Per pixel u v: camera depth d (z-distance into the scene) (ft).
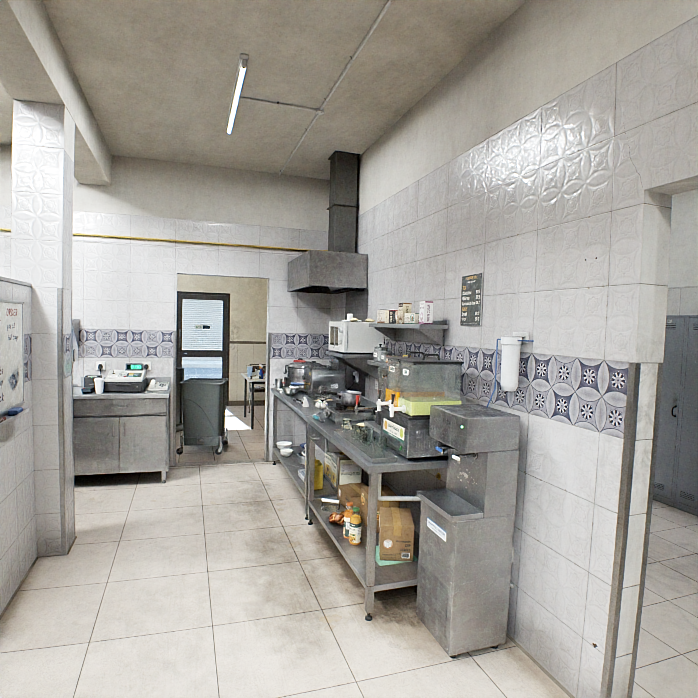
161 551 11.022
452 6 8.172
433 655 7.747
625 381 6.124
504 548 7.764
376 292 14.407
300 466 15.900
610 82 6.316
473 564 7.595
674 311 16.282
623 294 6.162
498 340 8.713
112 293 16.531
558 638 7.143
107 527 12.166
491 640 7.817
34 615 8.332
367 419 12.035
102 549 10.971
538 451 7.673
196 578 9.910
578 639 6.765
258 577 10.056
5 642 7.554
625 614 6.253
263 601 9.172
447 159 10.470
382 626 8.502
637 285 5.961
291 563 10.712
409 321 11.061
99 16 8.601
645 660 7.621
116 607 8.739
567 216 7.104
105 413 14.871
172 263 17.083
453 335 10.205
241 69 10.077
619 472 6.188
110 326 16.581
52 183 10.048
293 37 9.260
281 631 8.268
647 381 6.077
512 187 8.339
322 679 7.134
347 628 8.417
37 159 9.925
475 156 9.433
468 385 9.640
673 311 16.317
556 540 7.249
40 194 9.991
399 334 12.817
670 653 7.785
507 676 7.271
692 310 15.663
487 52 9.021
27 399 9.886
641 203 5.897
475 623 7.690
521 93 8.087
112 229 16.393
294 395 16.386
